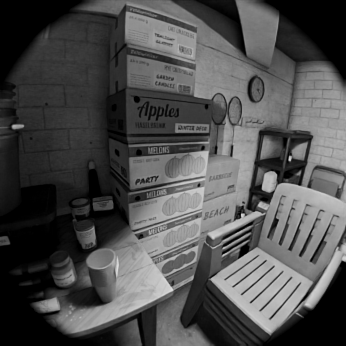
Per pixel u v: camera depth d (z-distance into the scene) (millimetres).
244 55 1550
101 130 1058
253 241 991
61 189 1017
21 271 495
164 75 792
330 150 1973
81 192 1091
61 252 514
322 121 2002
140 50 698
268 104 1976
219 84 1476
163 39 739
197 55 1277
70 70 870
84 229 643
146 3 960
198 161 1037
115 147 955
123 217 976
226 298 714
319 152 2093
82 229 647
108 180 1171
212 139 1610
